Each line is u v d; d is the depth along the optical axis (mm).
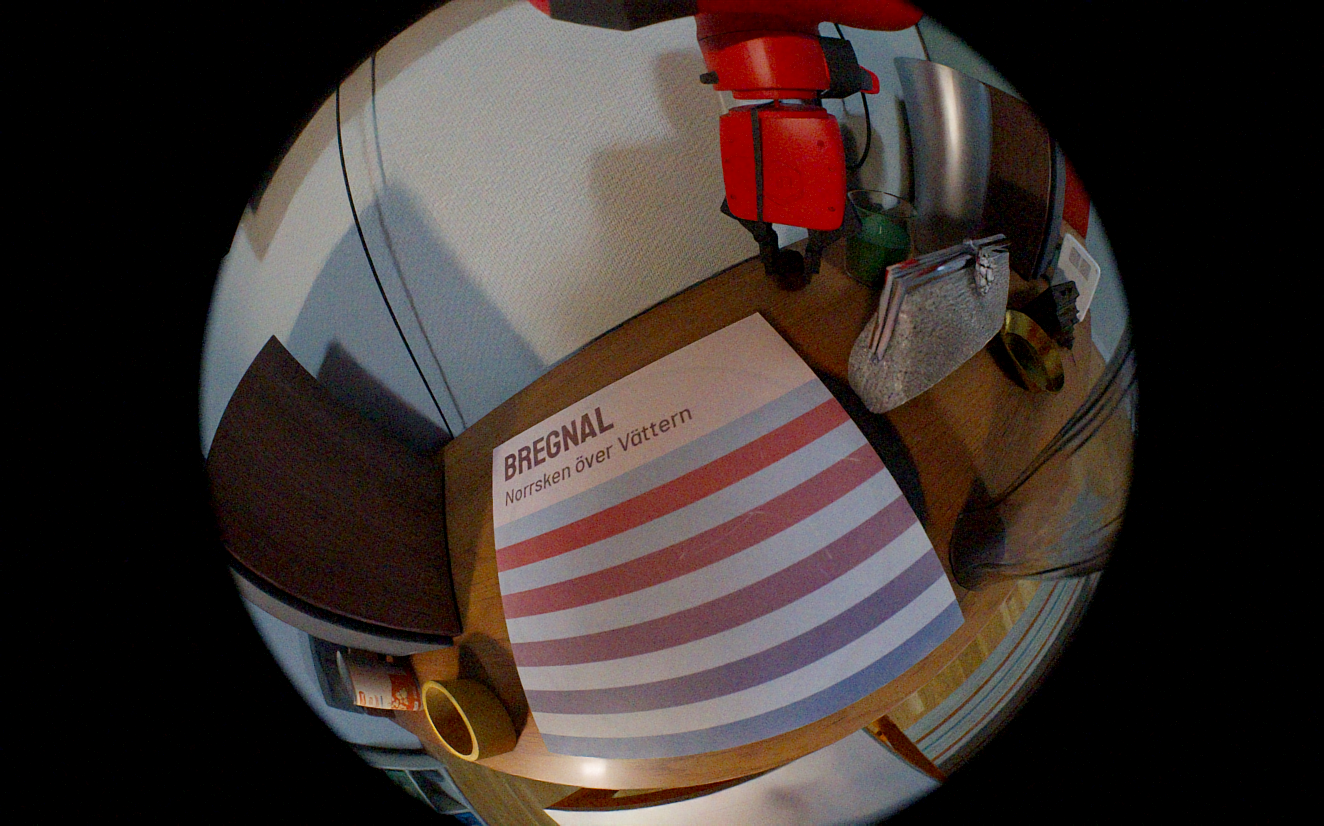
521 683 144
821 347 232
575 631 160
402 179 136
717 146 242
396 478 221
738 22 53
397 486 217
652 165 241
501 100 130
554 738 104
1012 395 133
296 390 111
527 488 242
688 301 322
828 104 207
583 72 137
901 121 220
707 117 211
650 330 314
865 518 146
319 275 130
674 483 204
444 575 210
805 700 95
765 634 130
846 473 166
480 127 143
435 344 278
